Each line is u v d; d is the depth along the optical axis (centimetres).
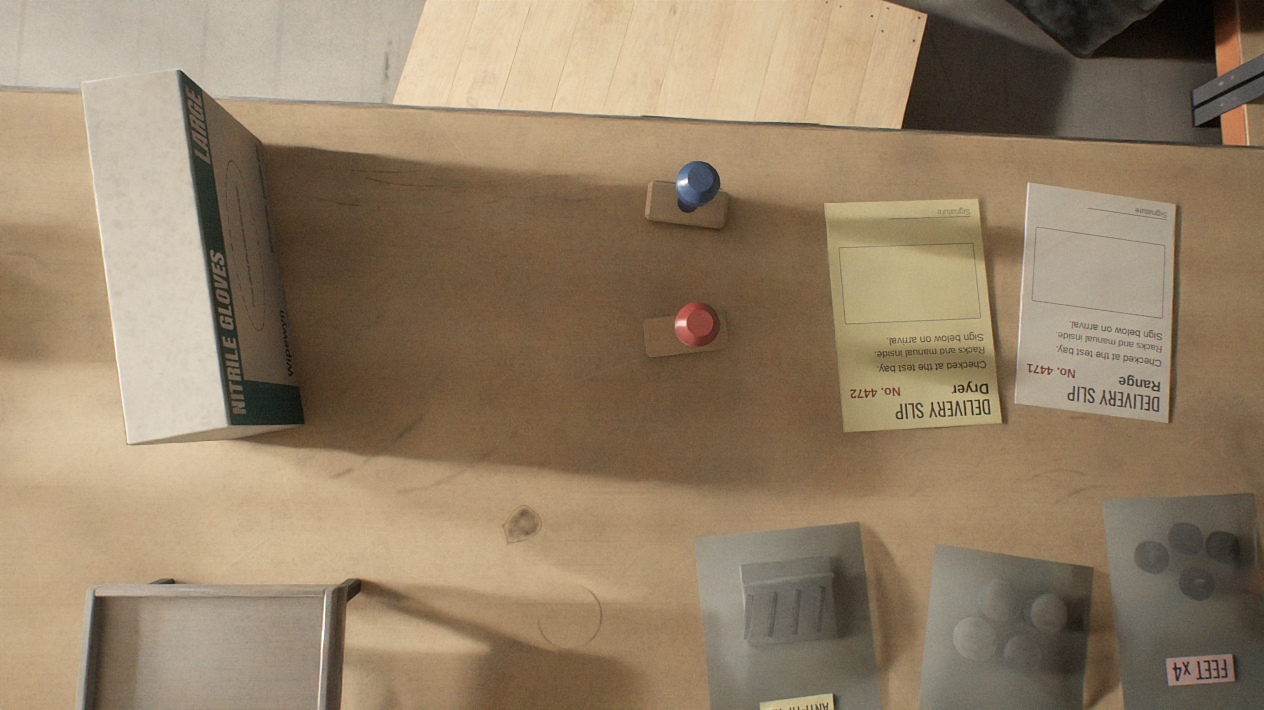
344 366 56.0
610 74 139.6
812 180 60.5
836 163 60.8
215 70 147.9
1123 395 60.4
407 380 56.2
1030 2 160.1
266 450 54.8
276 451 54.9
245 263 49.7
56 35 146.2
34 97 56.3
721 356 58.3
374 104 58.6
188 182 44.5
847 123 142.3
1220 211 63.1
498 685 54.3
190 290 43.8
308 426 55.3
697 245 59.1
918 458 58.7
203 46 148.3
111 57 146.6
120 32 147.2
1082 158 62.6
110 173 44.2
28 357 54.2
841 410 58.6
